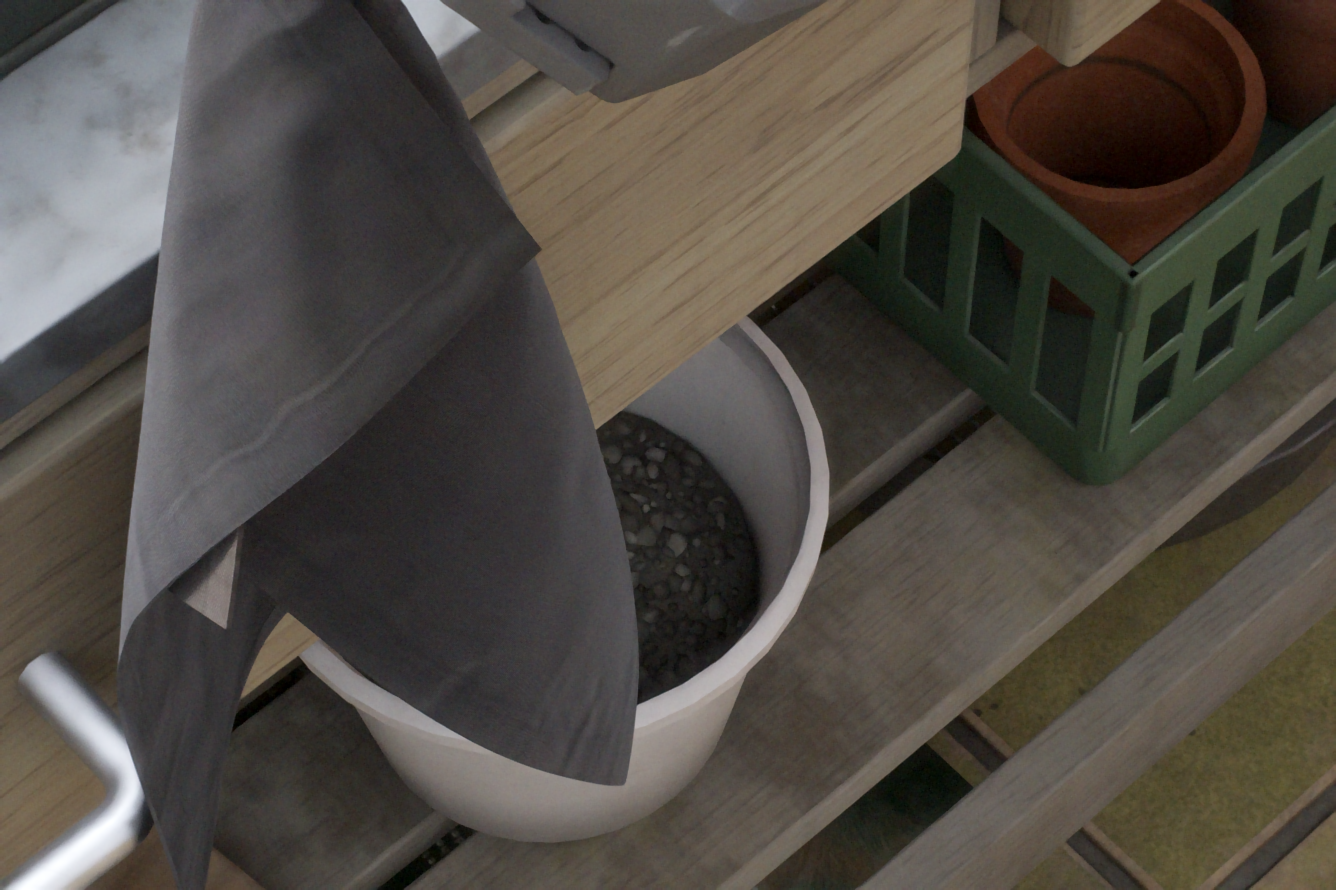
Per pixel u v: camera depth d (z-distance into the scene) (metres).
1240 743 1.506
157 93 0.582
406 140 0.477
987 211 1.157
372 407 0.487
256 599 0.636
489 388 0.542
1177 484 1.224
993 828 1.173
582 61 0.387
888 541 1.213
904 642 1.191
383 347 0.486
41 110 0.581
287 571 0.565
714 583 1.117
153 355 0.497
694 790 1.161
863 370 1.252
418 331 0.488
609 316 0.683
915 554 1.210
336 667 1.039
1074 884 1.471
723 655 1.107
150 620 0.555
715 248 0.696
